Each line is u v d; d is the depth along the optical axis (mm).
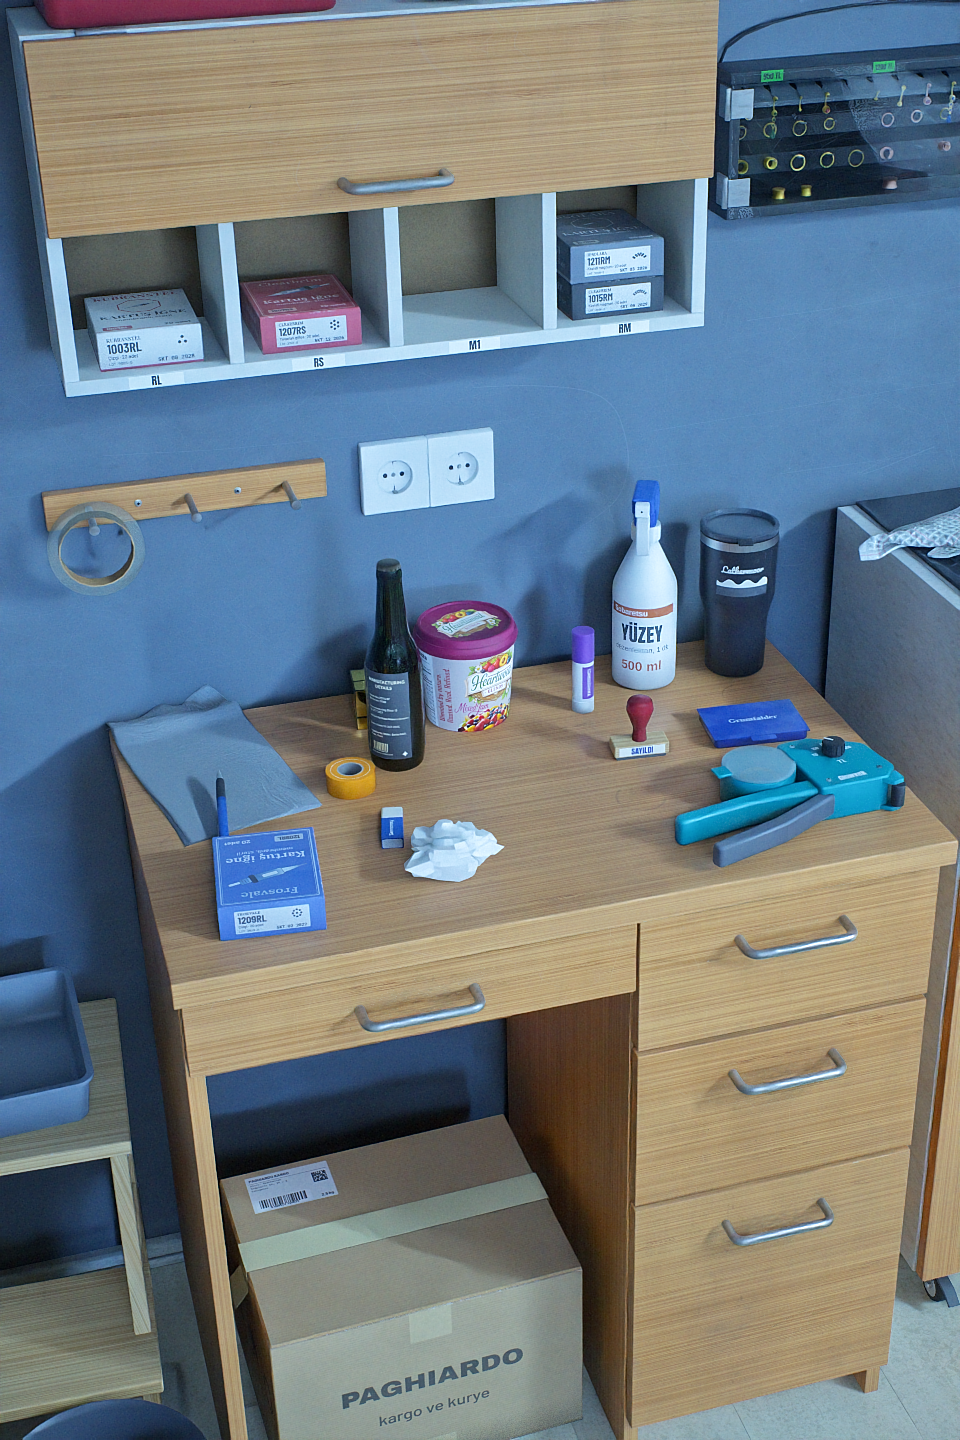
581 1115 2203
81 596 2101
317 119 1753
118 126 1708
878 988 2004
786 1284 2172
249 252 1977
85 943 2304
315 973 1776
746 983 1950
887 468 2312
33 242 1917
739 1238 2072
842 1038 2022
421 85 1765
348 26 1723
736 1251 2125
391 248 1846
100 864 2260
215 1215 1921
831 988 1985
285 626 2186
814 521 2318
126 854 2264
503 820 1972
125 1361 2074
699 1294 2140
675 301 2002
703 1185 2064
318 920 1803
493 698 2122
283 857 1851
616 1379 2234
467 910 1832
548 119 1812
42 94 1678
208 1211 1917
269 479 2083
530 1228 2242
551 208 1872
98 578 2063
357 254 1972
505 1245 2219
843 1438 2273
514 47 1773
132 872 2277
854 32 2053
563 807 1992
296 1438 2169
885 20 2057
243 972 1754
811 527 2321
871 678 2271
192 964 1766
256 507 2111
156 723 2147
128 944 2321
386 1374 2167
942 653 2089
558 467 2190
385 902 1847
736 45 2024
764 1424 2293
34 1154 2022
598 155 1842
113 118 1704
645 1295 2116
